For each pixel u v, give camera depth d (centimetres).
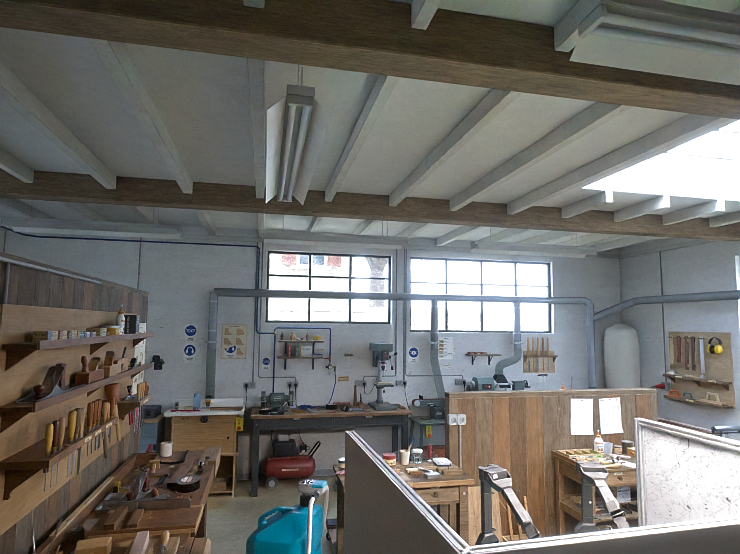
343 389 595.1
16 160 341.7
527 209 455.9
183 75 224.5
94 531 214.4
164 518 229.5
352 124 277.2
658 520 220.8
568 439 398.2
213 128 285.2
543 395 397.0
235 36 160.2
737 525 107.8
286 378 581.6
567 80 186.2
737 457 186.6
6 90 218.9
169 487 283.2
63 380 213.7
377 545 146.5
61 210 501.1
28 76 227.1
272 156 246.3
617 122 270.4
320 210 412.9
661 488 219.8
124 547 207.2
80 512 244.7
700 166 427.1
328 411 541.5
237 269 581.0
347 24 166.1
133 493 257.9
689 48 147.2
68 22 153.7
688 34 140.2
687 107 207.8
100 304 292.7
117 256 553.6
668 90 193.5
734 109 209.2
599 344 677.9
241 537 409.9
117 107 258.8
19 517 193.3
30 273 204.1
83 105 256.9
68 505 253.0
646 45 149.7
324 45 164.7
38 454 187.2
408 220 438.4
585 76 185.2
